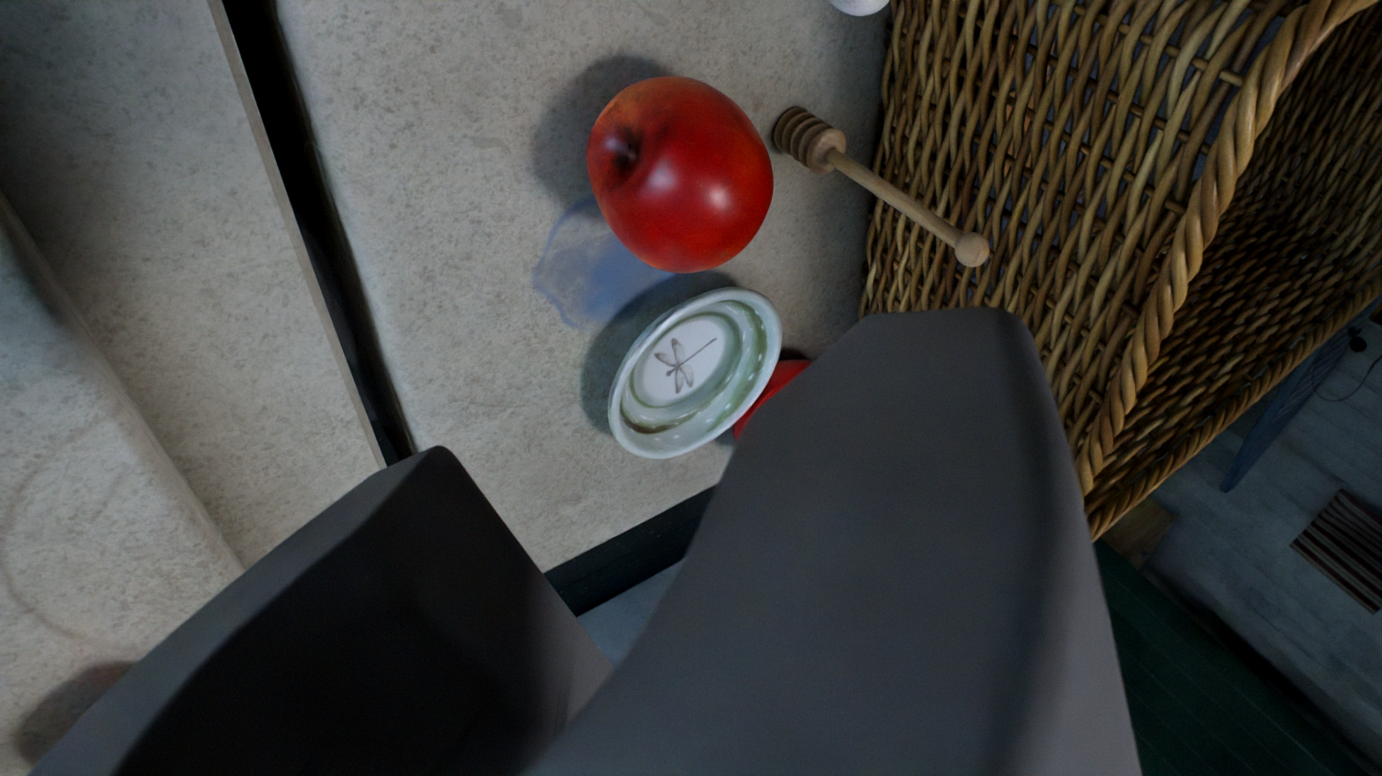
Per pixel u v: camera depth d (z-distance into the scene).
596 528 0.456
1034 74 0.278
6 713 0.271
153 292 0.239
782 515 0.055
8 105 0.190
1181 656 2.322
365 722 0.086
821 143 0.331
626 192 0.261
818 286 0.435
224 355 0.266
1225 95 0.221
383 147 0.256
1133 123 0.252
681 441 0.415
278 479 0.311
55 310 0.205
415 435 0.342
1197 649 2.336
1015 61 0.283
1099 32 0.250
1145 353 0.282
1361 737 2.528
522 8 0.253
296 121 0.282
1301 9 0.204
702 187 0.256
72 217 0.213
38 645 0.262
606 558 2.244
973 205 0.341
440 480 0.111
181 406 0.268
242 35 0.368
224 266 0.248
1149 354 0.281
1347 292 0.530
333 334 0.290
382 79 0.242
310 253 0.503
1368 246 0.540
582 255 0.331
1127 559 2.718
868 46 0.348
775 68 0.327
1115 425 0.310
